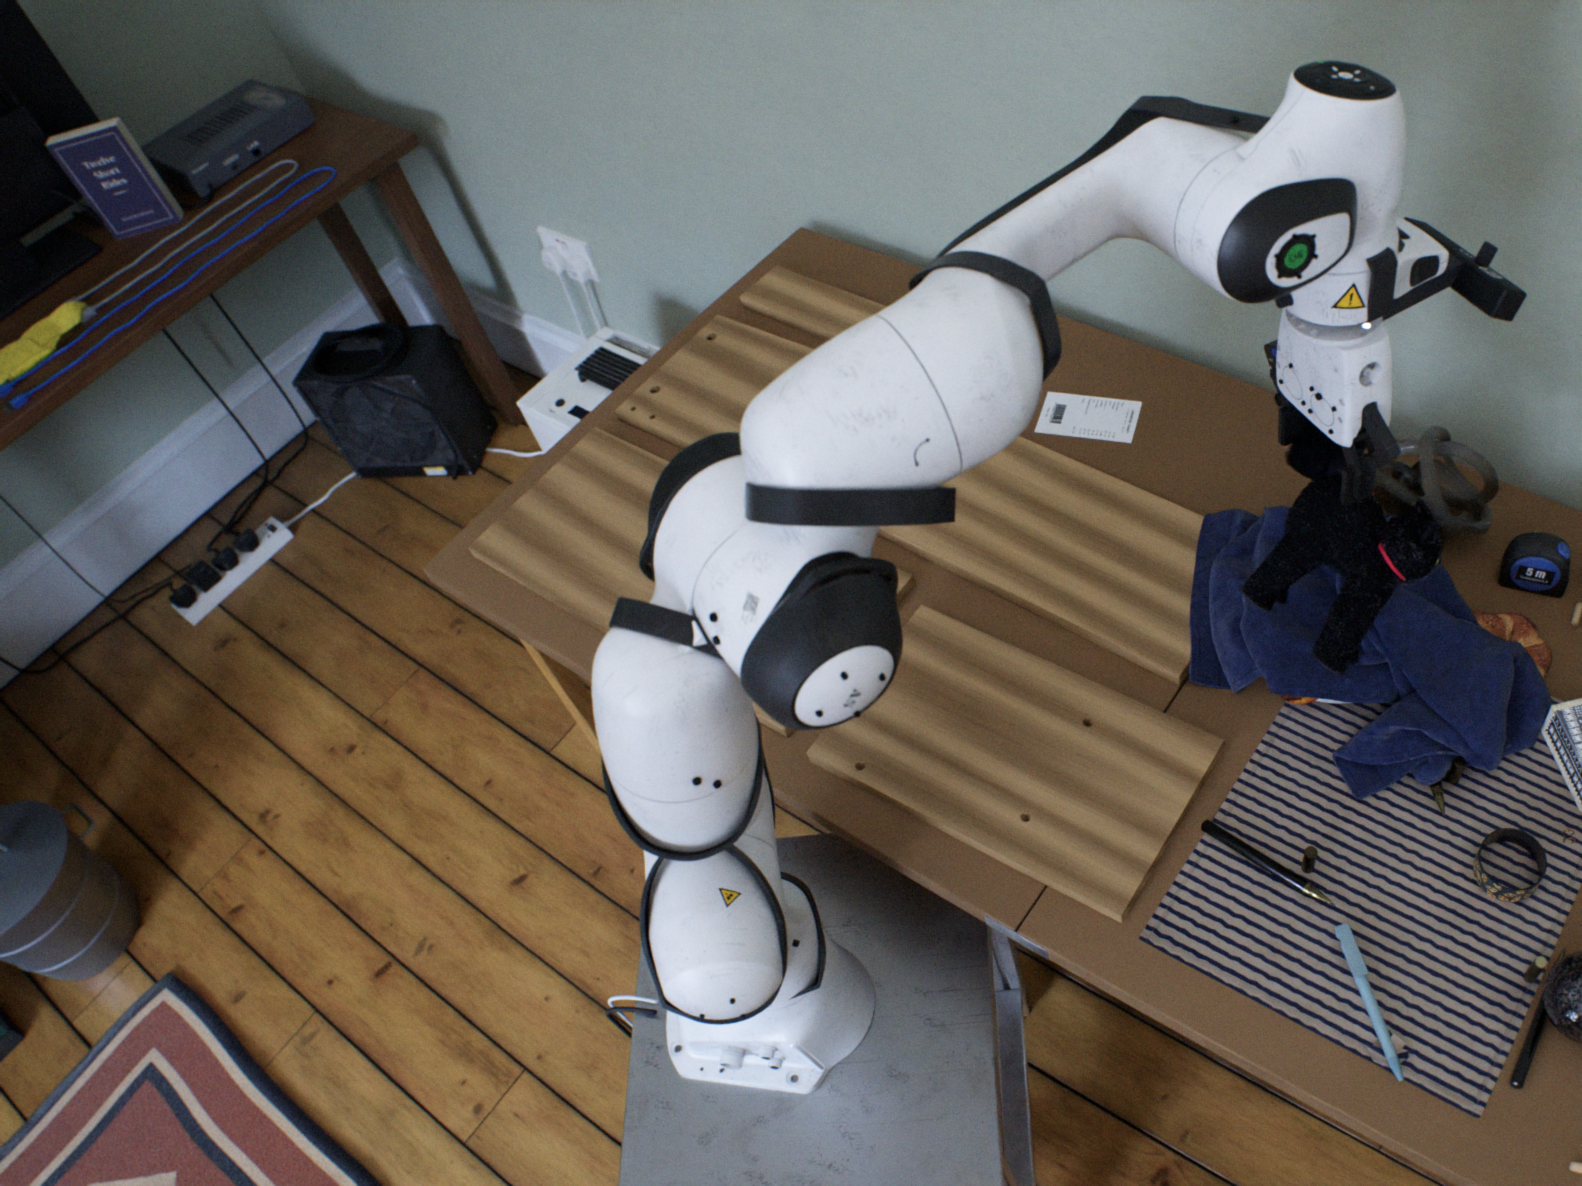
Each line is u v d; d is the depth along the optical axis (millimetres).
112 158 1914
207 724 2262
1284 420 1052
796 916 1039
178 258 1963
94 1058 1855
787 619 711
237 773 2188
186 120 2147
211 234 1997
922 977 1283
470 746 2190
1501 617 1267
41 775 2215
